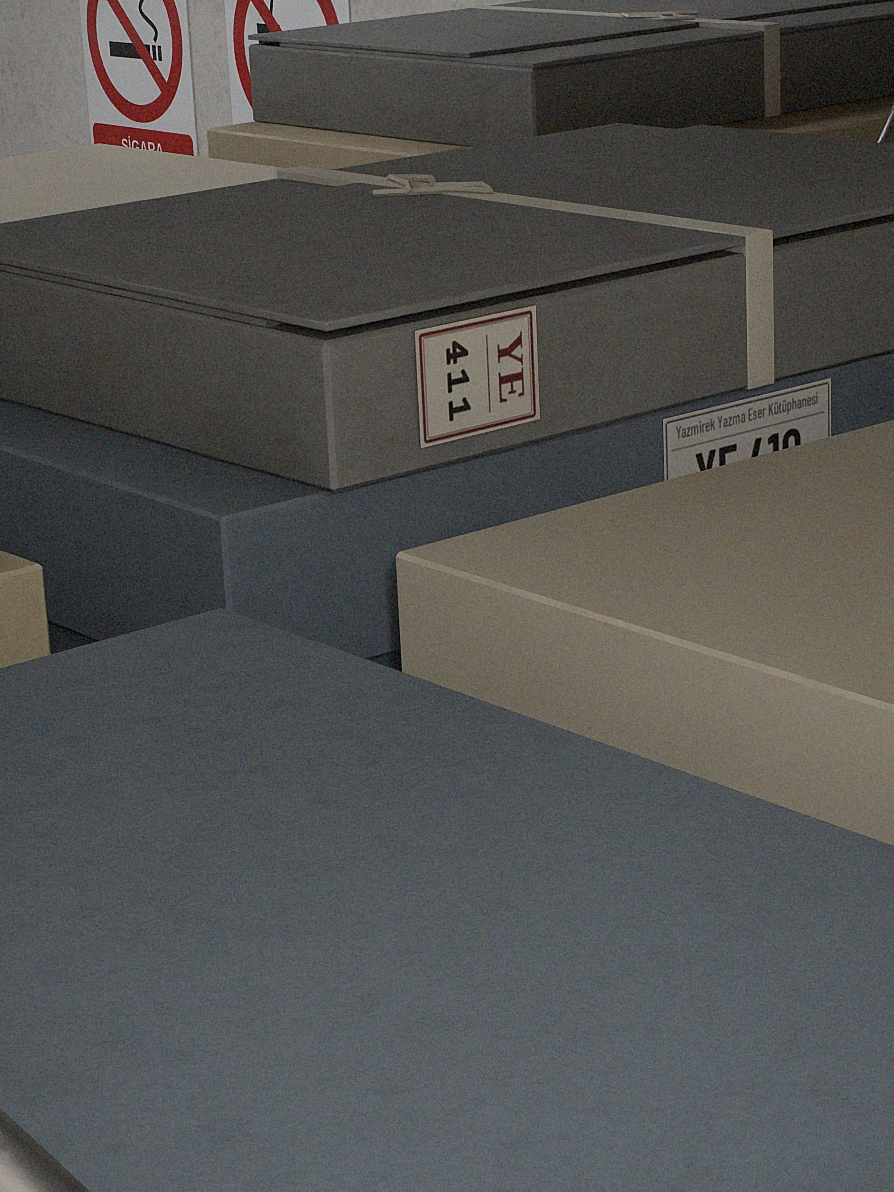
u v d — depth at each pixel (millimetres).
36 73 2236
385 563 656
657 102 1189
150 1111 350
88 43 2162
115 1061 364
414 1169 333
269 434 654
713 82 1208
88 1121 349
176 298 673
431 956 391
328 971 388
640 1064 357
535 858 424
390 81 1215
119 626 672
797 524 596
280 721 490
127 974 390
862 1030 363
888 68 1279
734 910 402
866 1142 334
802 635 523
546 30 1247
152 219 781
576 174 826
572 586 560
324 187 839
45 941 403
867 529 590
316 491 642
